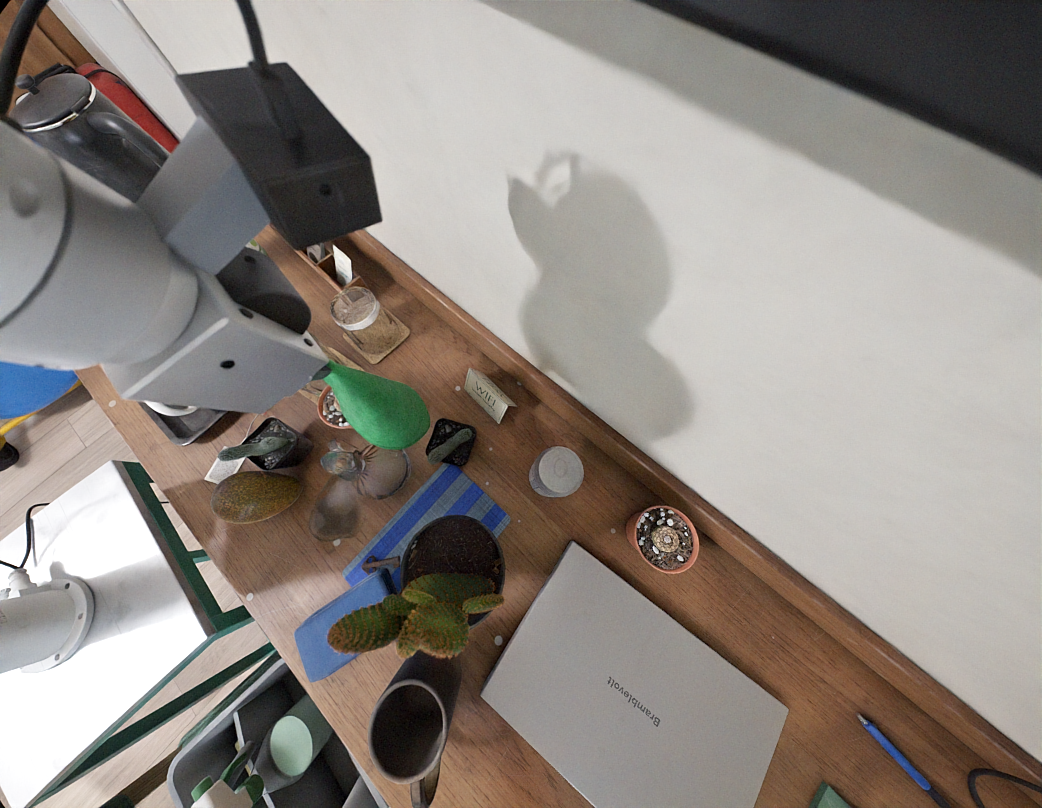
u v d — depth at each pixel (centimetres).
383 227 46.6
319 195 12.4
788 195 12.7
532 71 15.8
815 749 37.1
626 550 43.6
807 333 16.1
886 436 17.4
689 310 19.9
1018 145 5.4
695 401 26.3
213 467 47.0
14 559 47.3
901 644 33.3
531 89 16.5
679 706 37.0
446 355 53.3
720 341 20.0
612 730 36.2
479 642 40.2
